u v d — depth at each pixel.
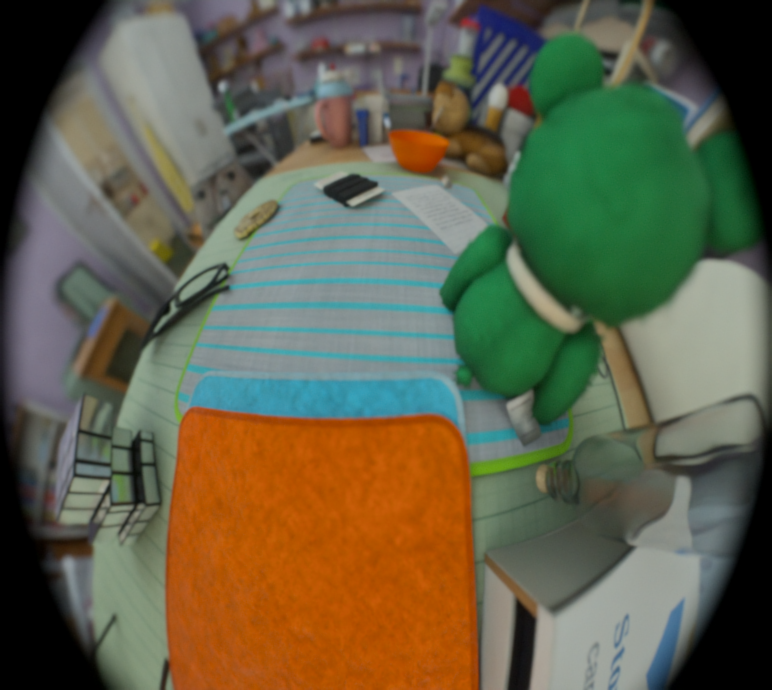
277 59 0.970
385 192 0.194
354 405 0.086
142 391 0.080
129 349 0.547
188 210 1.058
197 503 0.056
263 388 0.087
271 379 0.090
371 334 0.106
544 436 0.079
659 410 0.067
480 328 0.066
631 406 0.087
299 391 0.088
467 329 0.074
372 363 0.098
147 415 0.073
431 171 0.253
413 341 0.105
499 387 0.068
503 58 0.208
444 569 0.056
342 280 0.125
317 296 0.118
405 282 0.125
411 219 0.165
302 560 0.055
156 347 0.100
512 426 0.083
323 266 0.132
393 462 0.073
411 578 0.054
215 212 0.427
